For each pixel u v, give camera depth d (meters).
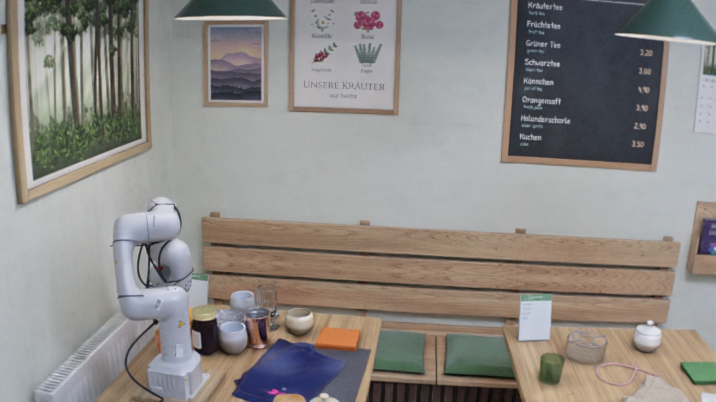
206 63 2.510
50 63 1.625
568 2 2.313
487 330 2.684
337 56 2.460
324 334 1.972
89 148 1.893
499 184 2.540
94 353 1.817
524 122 2.458
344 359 1.851
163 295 1.548
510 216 2.571
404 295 2.660
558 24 2.340
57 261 1.758
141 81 2.235
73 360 1.758
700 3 2.255
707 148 2.408
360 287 2.669
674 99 2.372
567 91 2.407
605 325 2.660
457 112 2.479
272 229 2.638
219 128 2.590
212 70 2.522
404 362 2.356
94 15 1.840
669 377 1.744
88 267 1.950
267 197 2.651
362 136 2.543
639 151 2.439
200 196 2.680
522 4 2.334
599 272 2.550
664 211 2.499
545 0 2.321
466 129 2.494
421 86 2.465
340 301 2.696
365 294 2.676
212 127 2.592
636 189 2.487
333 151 2.571
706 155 2.417
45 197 1.678
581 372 1.789
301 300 2.713
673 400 1.595
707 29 1.416
